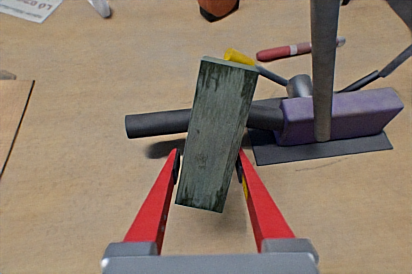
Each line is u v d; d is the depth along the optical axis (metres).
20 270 0.276
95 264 0.276
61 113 0.374
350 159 0.335
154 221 0.129
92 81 0.404
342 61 0.421
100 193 0.315
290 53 0.417
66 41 0.448
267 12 0.484
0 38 0.448
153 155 0.340
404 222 0.297
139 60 0.426
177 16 0.481
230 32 0.458
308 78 0.339
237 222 0.297
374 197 0.310
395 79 0.400
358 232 0.291
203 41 0.447
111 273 0.088
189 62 0.423
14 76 0.409
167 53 0.433
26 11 0.482
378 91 0.311
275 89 0.394
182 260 0.093
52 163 0.335
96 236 0.290
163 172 0.173
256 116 0.291
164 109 0.377
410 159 0.335
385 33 0.451
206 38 0.451
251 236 0.289
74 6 0.495
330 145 0.342
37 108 0.379
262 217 0.131
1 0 0.491
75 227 0.295
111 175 0.326
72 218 0.300
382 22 0.464
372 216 0.299
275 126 0.305
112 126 0.363
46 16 0.477
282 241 0.113
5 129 0.356
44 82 0.403
